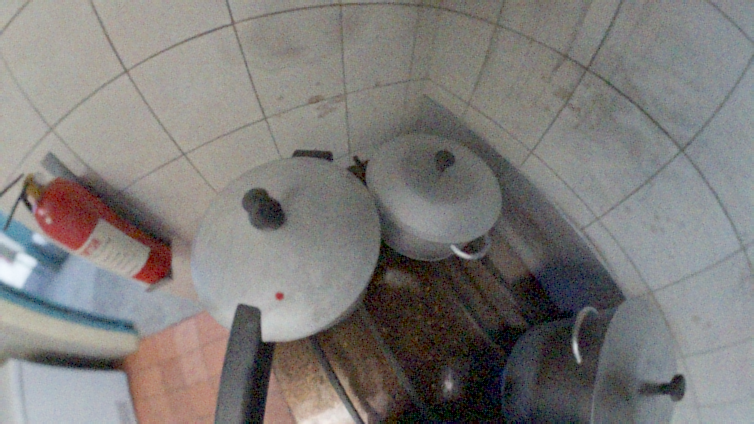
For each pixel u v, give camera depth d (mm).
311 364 313
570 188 319
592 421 81
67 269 916
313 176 248
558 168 328
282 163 264
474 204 298
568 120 272
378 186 324
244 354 138
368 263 198
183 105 276
